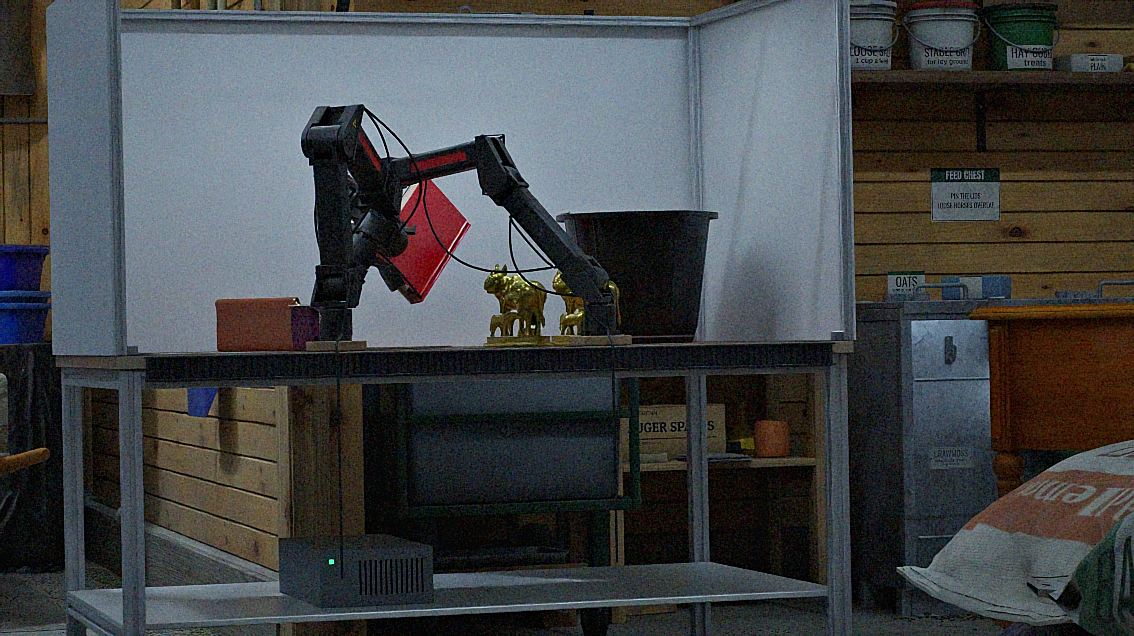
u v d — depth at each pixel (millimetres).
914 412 7244
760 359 5413
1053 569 2543
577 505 6662
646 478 7691
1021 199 8016
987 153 7987
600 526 6742
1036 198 8029
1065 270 8053
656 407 7420
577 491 6702
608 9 7674
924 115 7934
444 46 6139
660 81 6284
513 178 5438
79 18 5409
